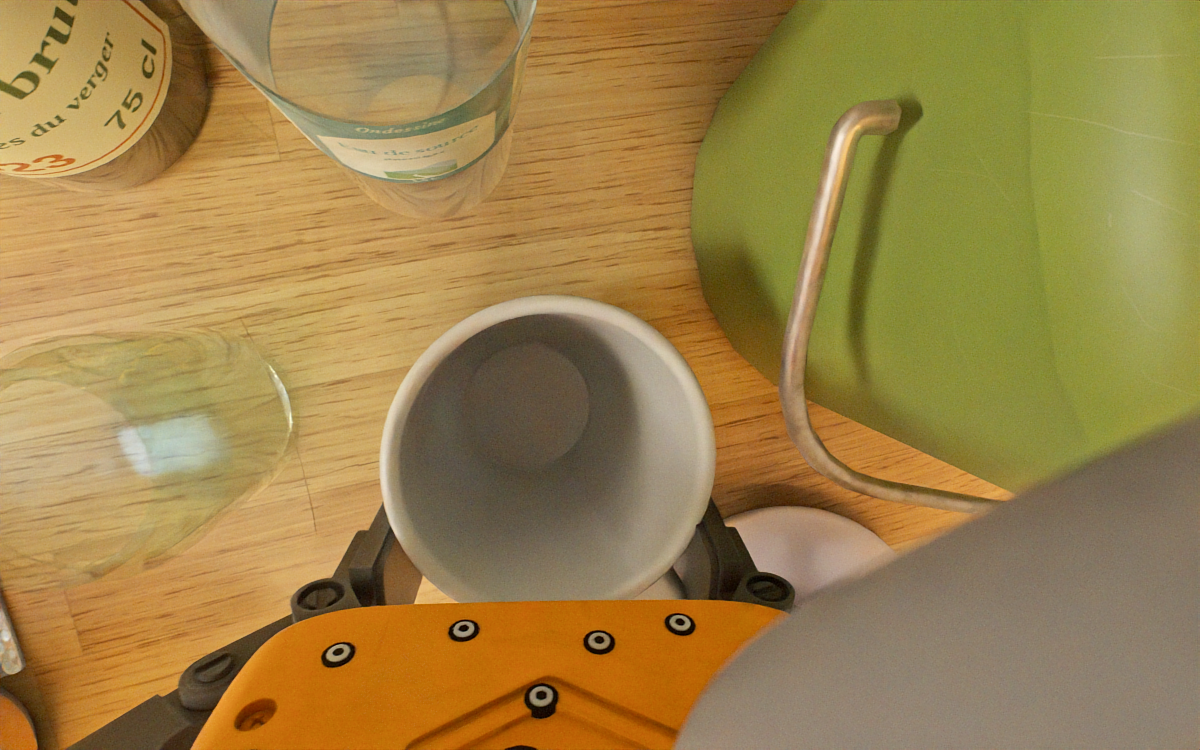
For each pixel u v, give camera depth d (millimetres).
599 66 243
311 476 238
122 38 165
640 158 250
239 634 239
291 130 226
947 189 100
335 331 235
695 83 251
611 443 229
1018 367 97
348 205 232
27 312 216
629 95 247
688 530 159
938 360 117
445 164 153
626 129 248
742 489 272
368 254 235
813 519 256
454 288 241
